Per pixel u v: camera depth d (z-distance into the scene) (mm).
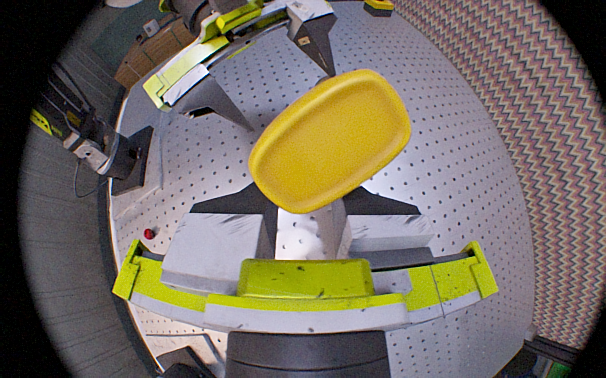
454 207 264
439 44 312
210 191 270
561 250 150
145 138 262
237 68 309
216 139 283
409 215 75
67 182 513
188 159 280
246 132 284
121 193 256
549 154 160
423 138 281
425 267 69
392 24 340
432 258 71
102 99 870
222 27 79
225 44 99
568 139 97
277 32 329
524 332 210
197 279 50
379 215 74
